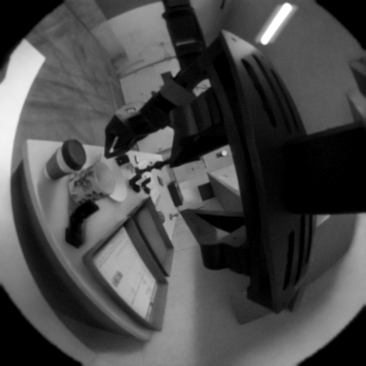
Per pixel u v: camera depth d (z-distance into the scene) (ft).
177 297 1.559
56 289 0.700
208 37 11.328
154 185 3.413
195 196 6.890
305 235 0.169
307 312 0.578
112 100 9.278
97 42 6.929
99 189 0.896
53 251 0.624
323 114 6.118
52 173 0.647
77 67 4.620
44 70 2.257
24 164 0.516
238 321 0.914
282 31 4.770
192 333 0.900
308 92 6.521
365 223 0.885
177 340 0.817
